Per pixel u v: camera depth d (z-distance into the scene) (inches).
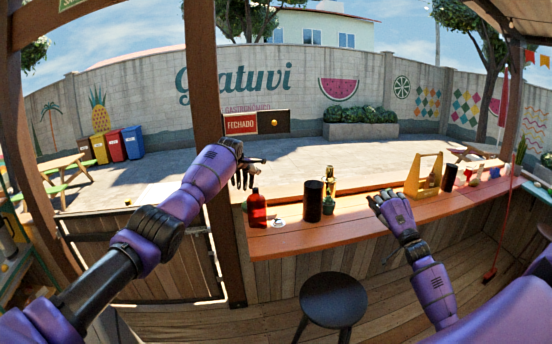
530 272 4.42
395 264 72.92
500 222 73.36
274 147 223.38
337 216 44.75
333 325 30.58
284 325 57.90
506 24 40.42
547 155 114.03
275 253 35.77
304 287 38.31
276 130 44.09
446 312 19.49
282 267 59.69
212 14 31.24
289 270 60.83
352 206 48.00
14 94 25.79
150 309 60.51
